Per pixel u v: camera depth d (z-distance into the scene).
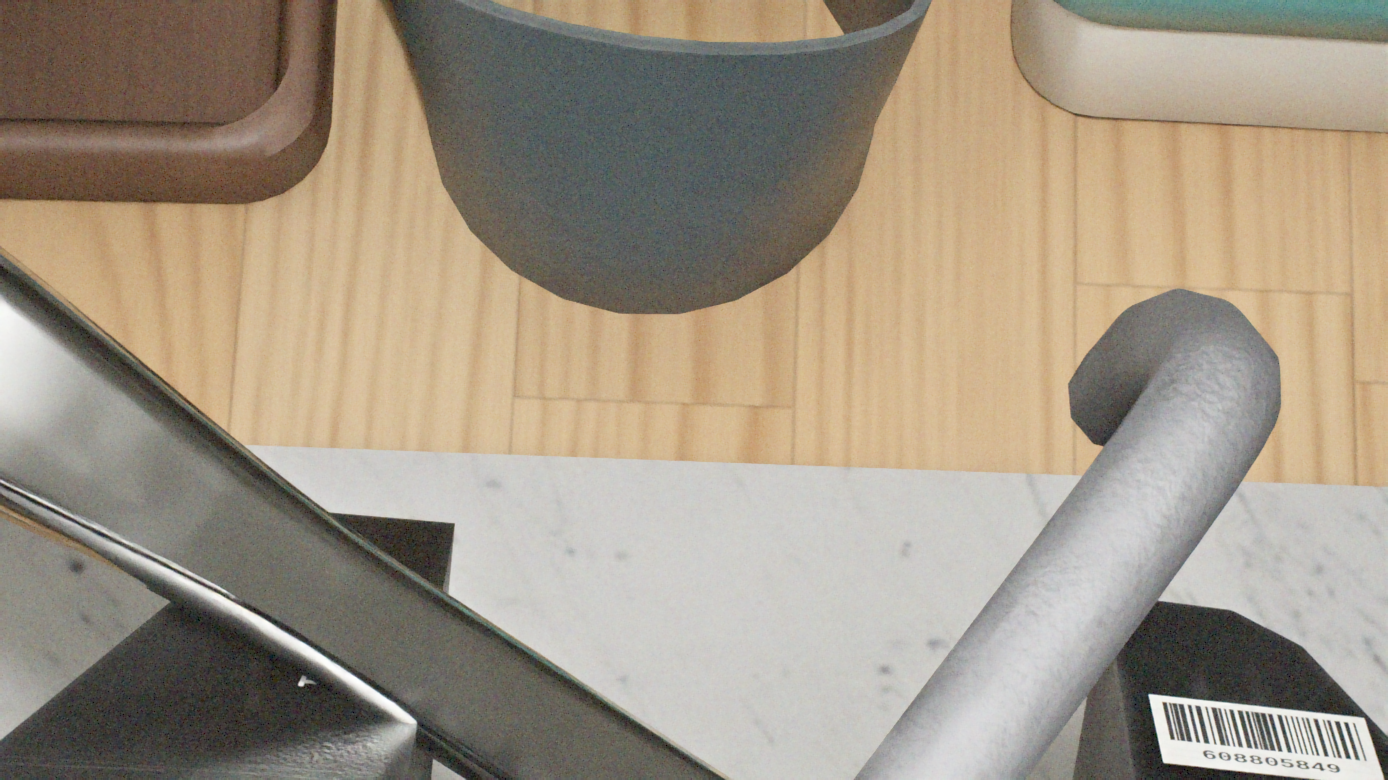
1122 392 0.138
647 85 0.473
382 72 0.522
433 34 0.479
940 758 0.116
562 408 0.507
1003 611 0.118
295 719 0.262
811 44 0.470
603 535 0.500
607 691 0.494
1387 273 0.515
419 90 0.521
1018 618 0.118
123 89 0.514
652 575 0.499
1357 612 0.499
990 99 0.522
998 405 0.508
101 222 0.514
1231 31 0.476
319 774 0.255
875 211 0.517
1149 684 0.281
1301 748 0.274
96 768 0.253
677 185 0.484
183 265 0.512
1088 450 0.506
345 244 0.514
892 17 0.490
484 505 0.501
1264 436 0.123
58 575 0.497
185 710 0.261
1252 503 0.503
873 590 0.499
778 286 0.513
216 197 0.507
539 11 0.525
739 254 0.496
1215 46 0.490
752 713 0.493
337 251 0.513
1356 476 0.506
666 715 0.493
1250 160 0.520
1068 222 0.517
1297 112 0.510
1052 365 0.510
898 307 0.512
